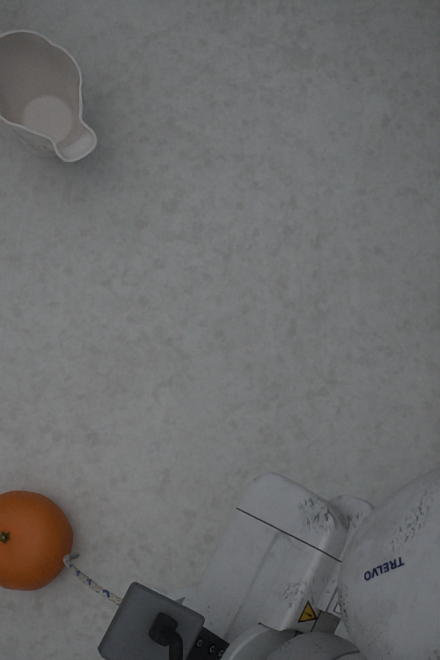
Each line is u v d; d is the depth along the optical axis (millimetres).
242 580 559
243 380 812
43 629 782
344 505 555
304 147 842
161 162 840
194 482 799
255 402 809
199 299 822
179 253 828
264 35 858
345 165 840
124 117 846
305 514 550
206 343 816
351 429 805
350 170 839
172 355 815
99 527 794
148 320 819
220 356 815
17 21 860
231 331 818
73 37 857
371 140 843
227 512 795
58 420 807
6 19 860
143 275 825
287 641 502
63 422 807
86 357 815
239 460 802
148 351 815
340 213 833
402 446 803
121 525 794
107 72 852
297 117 846
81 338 817
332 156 841
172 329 818
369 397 809
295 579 533
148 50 856
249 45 856
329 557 536
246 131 844
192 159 841
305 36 857
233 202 835
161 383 811
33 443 804
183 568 789
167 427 806
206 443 804
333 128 845
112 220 832
